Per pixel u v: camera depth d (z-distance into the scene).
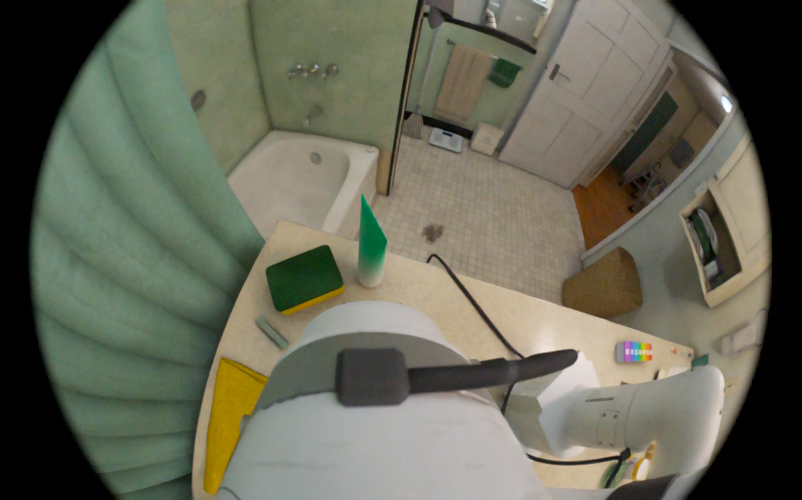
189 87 0.451
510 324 0.310
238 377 0.213
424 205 1.497
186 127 0.128
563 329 0.317
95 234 0.056
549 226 1.624
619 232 1.125
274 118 1.064
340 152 1.123
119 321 0.089
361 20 0.547
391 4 0.473
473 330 0.299
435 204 1.516
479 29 1.027
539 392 0.203
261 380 0.224
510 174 1.830
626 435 0.088
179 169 0.145
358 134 1.092
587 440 0.133
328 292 0.267
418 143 1.810
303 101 0.945
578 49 0.760
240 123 0.863
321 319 0.094
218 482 0.129
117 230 0.083
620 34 0.435
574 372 0.211
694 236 0.403
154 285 0.139
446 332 0.294
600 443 0.114
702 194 0.314
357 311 0.094
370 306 0.099
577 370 0.213
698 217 0.371
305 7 0.479
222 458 0.154
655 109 1.377
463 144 1.914
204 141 0.168
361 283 0.303
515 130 1.567
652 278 0.773
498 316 0.313
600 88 0.925
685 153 1.249
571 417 0.169
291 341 0.259
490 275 1.334
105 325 0.069
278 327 0.263
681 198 0.557
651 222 0.827
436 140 1.833
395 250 1.316
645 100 0.758
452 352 0.058
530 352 0.293
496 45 1.104
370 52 0.679
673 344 0.336
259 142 1.073
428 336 0.060
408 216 1.437
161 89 0.075
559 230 1.629
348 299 0.295
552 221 1.659
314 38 0.625
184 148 0.137
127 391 0.081
